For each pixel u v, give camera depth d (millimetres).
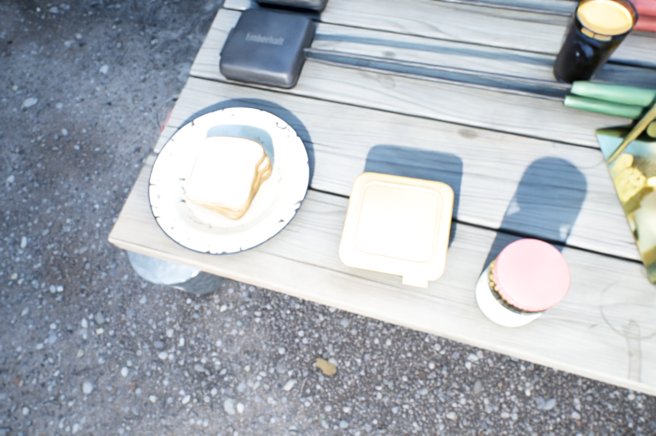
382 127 741
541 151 694
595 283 610
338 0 860
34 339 1448
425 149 717
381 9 840
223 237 680
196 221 704
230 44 788
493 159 697
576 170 676
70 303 1483
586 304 601
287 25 790
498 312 555
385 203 630
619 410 1197
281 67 755
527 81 693
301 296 670
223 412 1299
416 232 609
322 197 704
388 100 760
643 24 739
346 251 609
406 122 740
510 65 761
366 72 788
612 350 576
